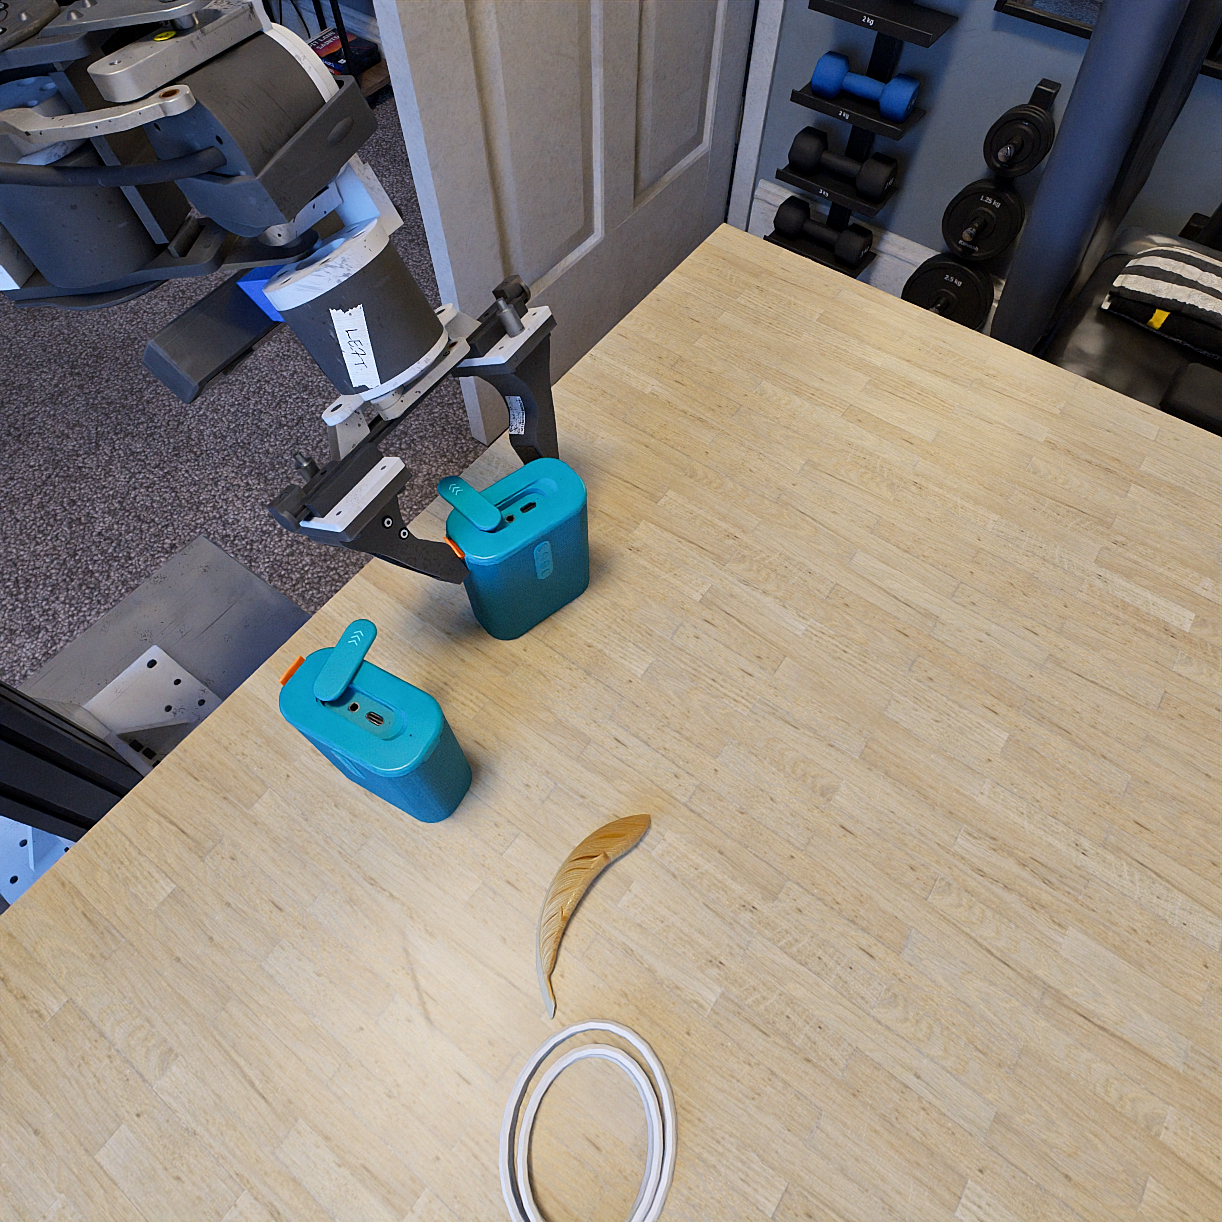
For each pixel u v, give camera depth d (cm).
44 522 140.0
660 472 51.5
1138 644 45.1
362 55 200.7
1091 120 63.6
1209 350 91.3
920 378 55.7
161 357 32.5
